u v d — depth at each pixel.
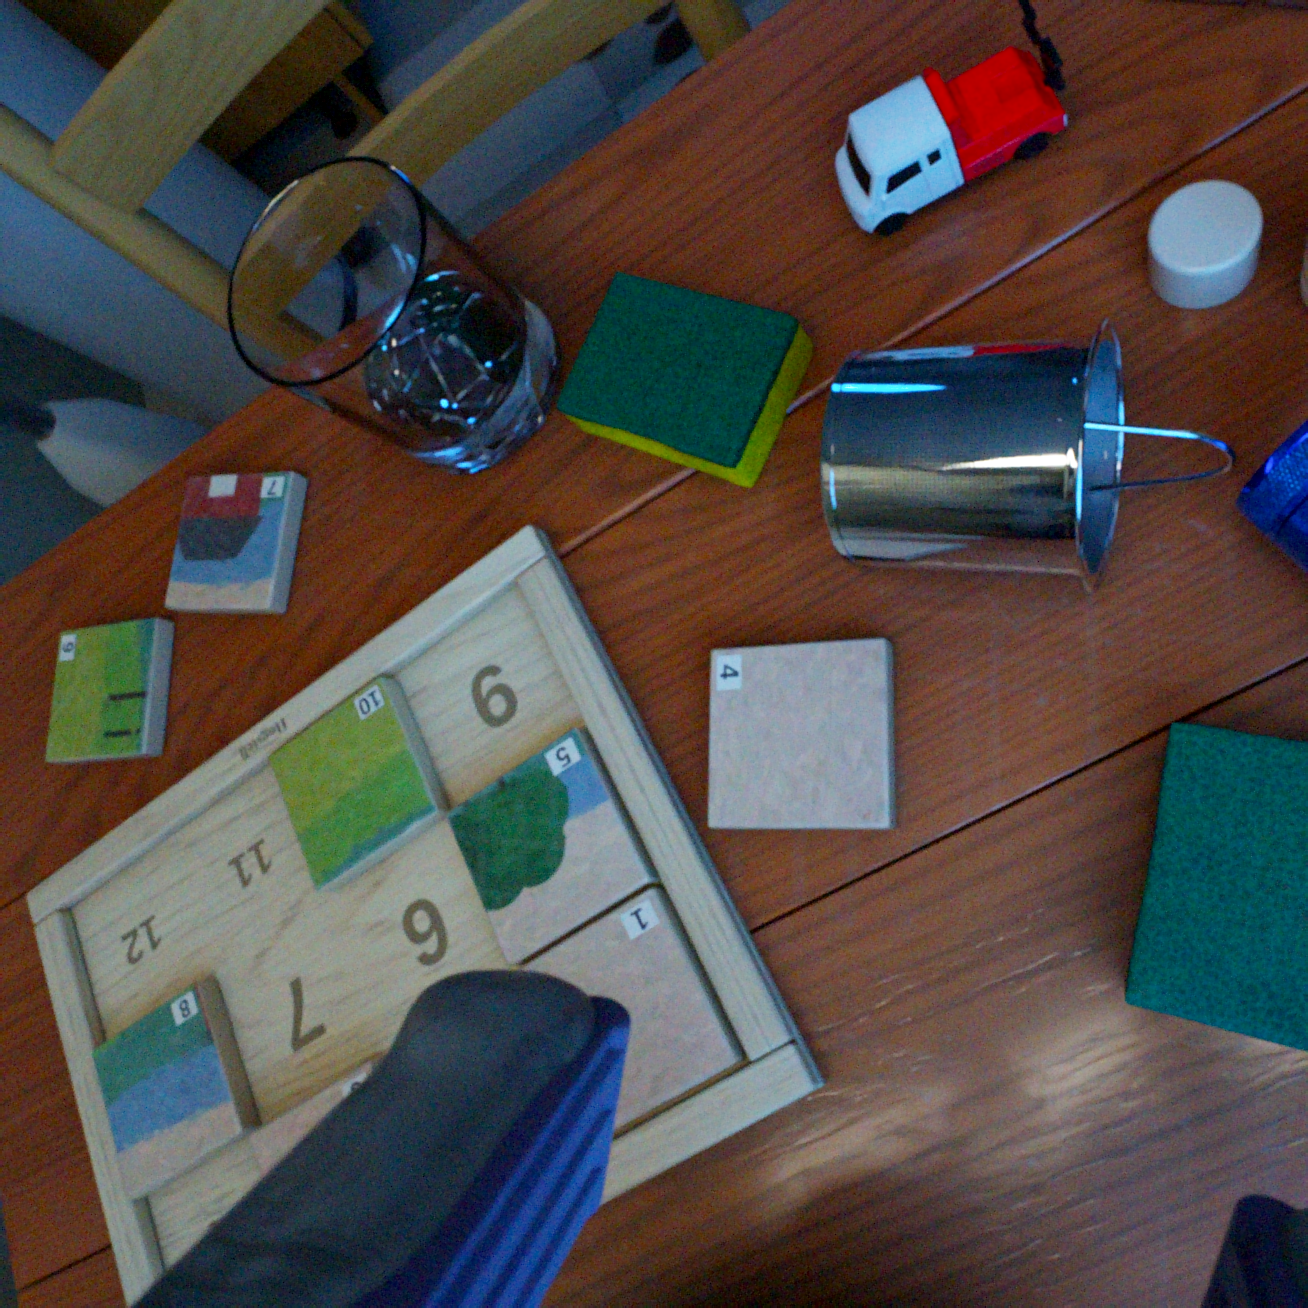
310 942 0.431
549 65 0.690
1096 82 0.378
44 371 1.497
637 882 0.370
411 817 0.411
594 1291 0.365
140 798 0.489
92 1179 0.458
